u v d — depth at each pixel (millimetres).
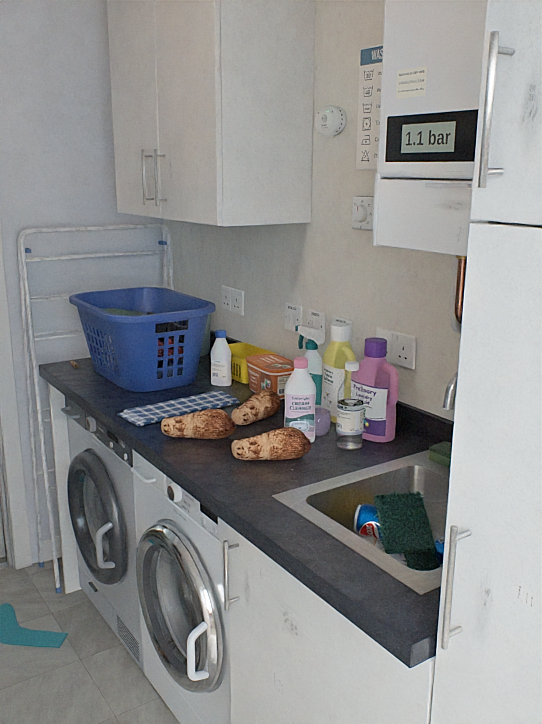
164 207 2183
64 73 2575
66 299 2765
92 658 2369
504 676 947
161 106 2104
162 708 2151
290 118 1981
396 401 1760
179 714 2057
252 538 1377
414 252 1772
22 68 2494
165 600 2060
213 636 1712
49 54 2533
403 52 1311
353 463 1663
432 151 1285
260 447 1647
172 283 2798
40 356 2759
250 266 2416
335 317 2057
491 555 935
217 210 1922
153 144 2184
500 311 867
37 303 2707
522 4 783
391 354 1881
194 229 2709
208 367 2460
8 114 2502
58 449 2579
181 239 2811
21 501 2833
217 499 1479
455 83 1223
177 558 1781
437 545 1476
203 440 1799
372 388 1760
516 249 835
